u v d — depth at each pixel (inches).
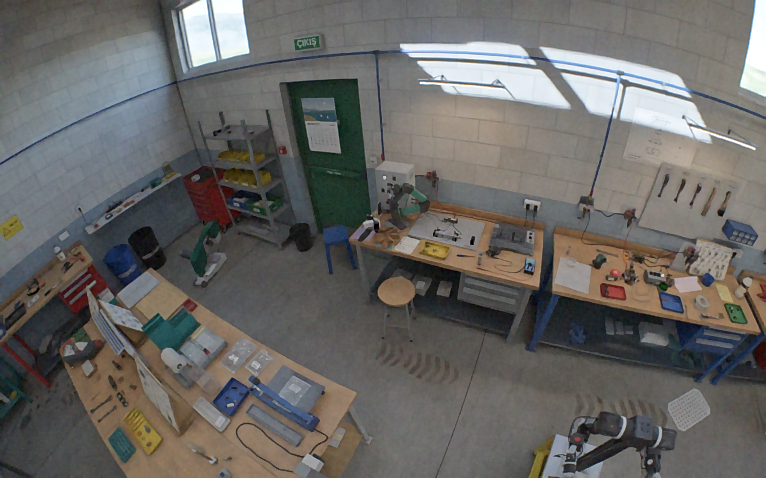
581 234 94.53
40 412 57.78
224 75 120.34
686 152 64.64
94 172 105.13
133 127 120.52
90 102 93.95
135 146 124.50
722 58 46.21
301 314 116.60
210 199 150.40
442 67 84.55
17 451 39.28
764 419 49.50
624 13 54.37
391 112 100.23
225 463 42.00
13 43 47.89
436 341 104.91
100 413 43.69
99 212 111.42
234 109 130.05
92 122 97.95
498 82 80.46
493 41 74.17
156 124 133.26
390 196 95.94
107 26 87.74
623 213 84.20
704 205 68.23
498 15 69.30
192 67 130.82
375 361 98.91
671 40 51.81
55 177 85.50
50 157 81.17
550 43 67.97
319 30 91.74
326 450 66.39
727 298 64.07
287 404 48.57
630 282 76.61
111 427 41.81
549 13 63.40
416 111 96.43
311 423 48.97
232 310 117.38
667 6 47.49
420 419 81.00
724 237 69.16
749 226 61.74
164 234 152.99
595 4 56.64
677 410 66.97
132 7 95.40
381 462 70.06
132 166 125.48
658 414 68.32
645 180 75.49
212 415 49.99
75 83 83.50
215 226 140.06
